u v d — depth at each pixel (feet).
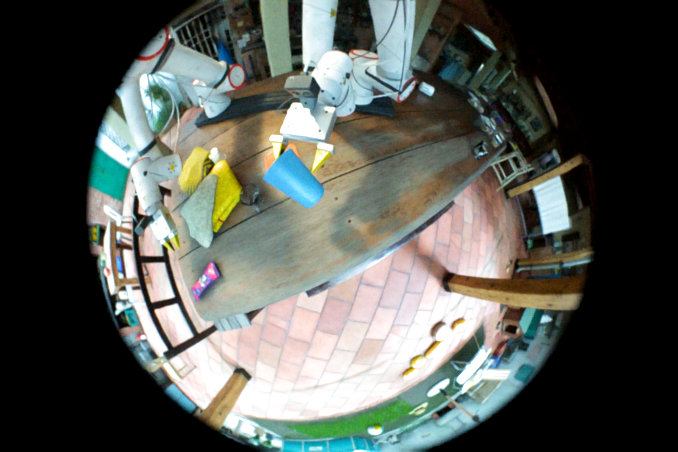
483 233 4.564
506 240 4.766
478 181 5.287
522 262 3.869
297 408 1.667
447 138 1.936
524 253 4.906
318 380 2.491
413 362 2.801
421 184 1.584
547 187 2.319
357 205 1.422
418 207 1.500
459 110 2.445
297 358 2.730
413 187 1.556
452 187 1.655
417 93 2.240
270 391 1.920
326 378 2.553
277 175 0.684
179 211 1.128
